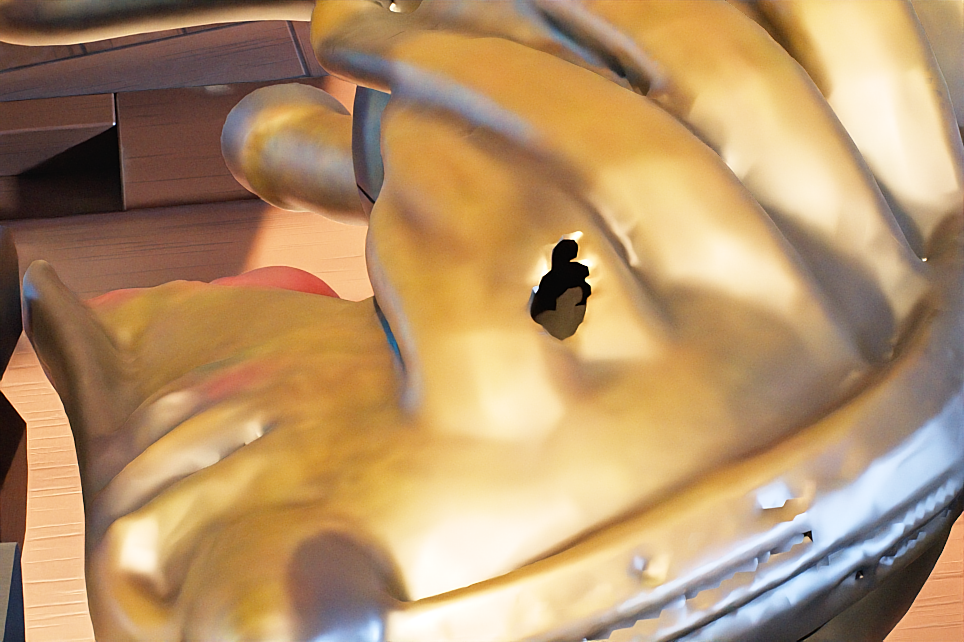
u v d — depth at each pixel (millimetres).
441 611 77
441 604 77
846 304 89
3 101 575
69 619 481
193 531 83
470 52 105
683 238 89
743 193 91
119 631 81
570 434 82
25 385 509
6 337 100
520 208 91
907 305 90
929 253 95
